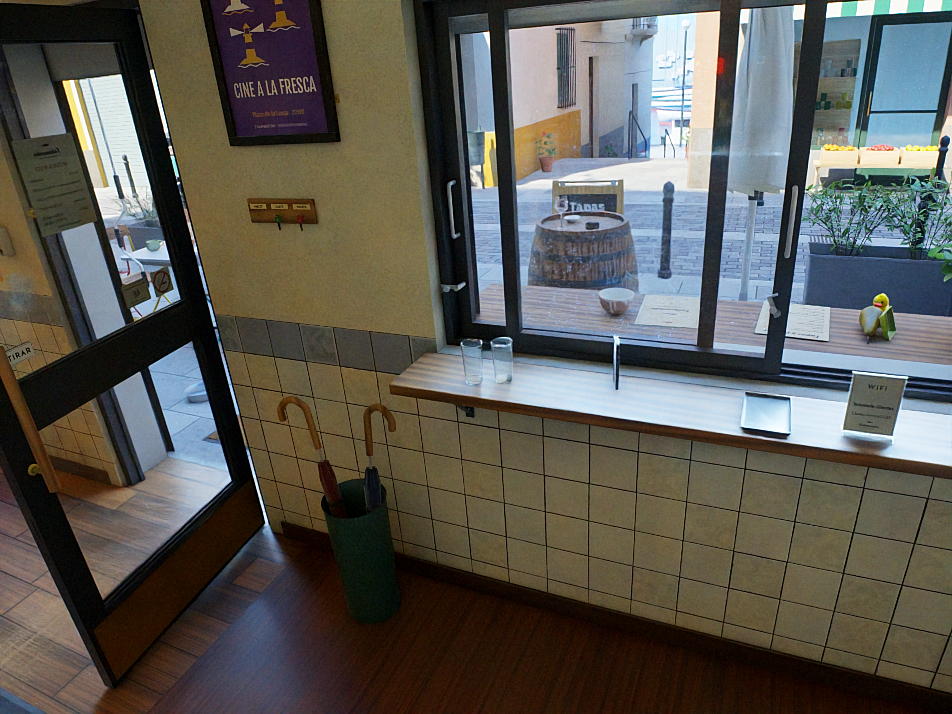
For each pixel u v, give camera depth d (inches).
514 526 87.32
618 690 78.48
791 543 71.18
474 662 83.89
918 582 66.84
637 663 81.85
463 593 95.27
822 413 60.74
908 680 72.20
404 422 87.64
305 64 70.77
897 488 63.69
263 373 95.29
